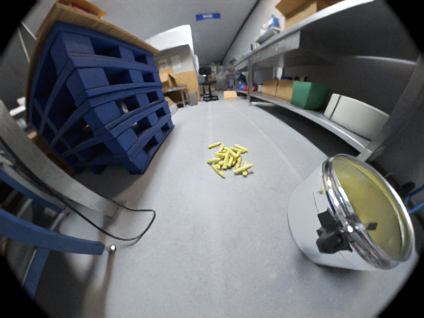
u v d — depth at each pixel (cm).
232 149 45.5
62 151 29.6
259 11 62.1
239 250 17.0
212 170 39.9
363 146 12.3
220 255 16.6
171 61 138.4
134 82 31.6
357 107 14.2
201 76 635.9
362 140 14.6
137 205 28.5
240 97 212.0
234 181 34.4
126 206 27.7
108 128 22.7
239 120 81.5
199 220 24.6
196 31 155.9
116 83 35.0
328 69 36.1
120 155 31.0
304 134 55.1
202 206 28.2
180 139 64.7
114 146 27.9
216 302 7.3
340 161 15.3
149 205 28.7
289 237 16.3
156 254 16.3
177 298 7.7
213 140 58.5
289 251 13.5
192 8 70.5
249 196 28.9
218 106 136.5
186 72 156.8
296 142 48.4
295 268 9.7
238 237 19.7
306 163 34.8
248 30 123.1
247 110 107.7
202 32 165.5
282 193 27.1
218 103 158.0
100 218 21.6
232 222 23.2
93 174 44.3
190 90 183.2
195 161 45.4
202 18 95.0
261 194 28.6
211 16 91.9
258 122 75.4
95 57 10.6
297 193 21.1
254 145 50.3
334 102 26.1
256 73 172.3
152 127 49.6
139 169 39.1
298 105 50.2
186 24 119.0
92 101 15.2
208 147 51.0
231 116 92.1
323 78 45.3
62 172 9.0
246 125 71.9
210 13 86.3
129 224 22.3
